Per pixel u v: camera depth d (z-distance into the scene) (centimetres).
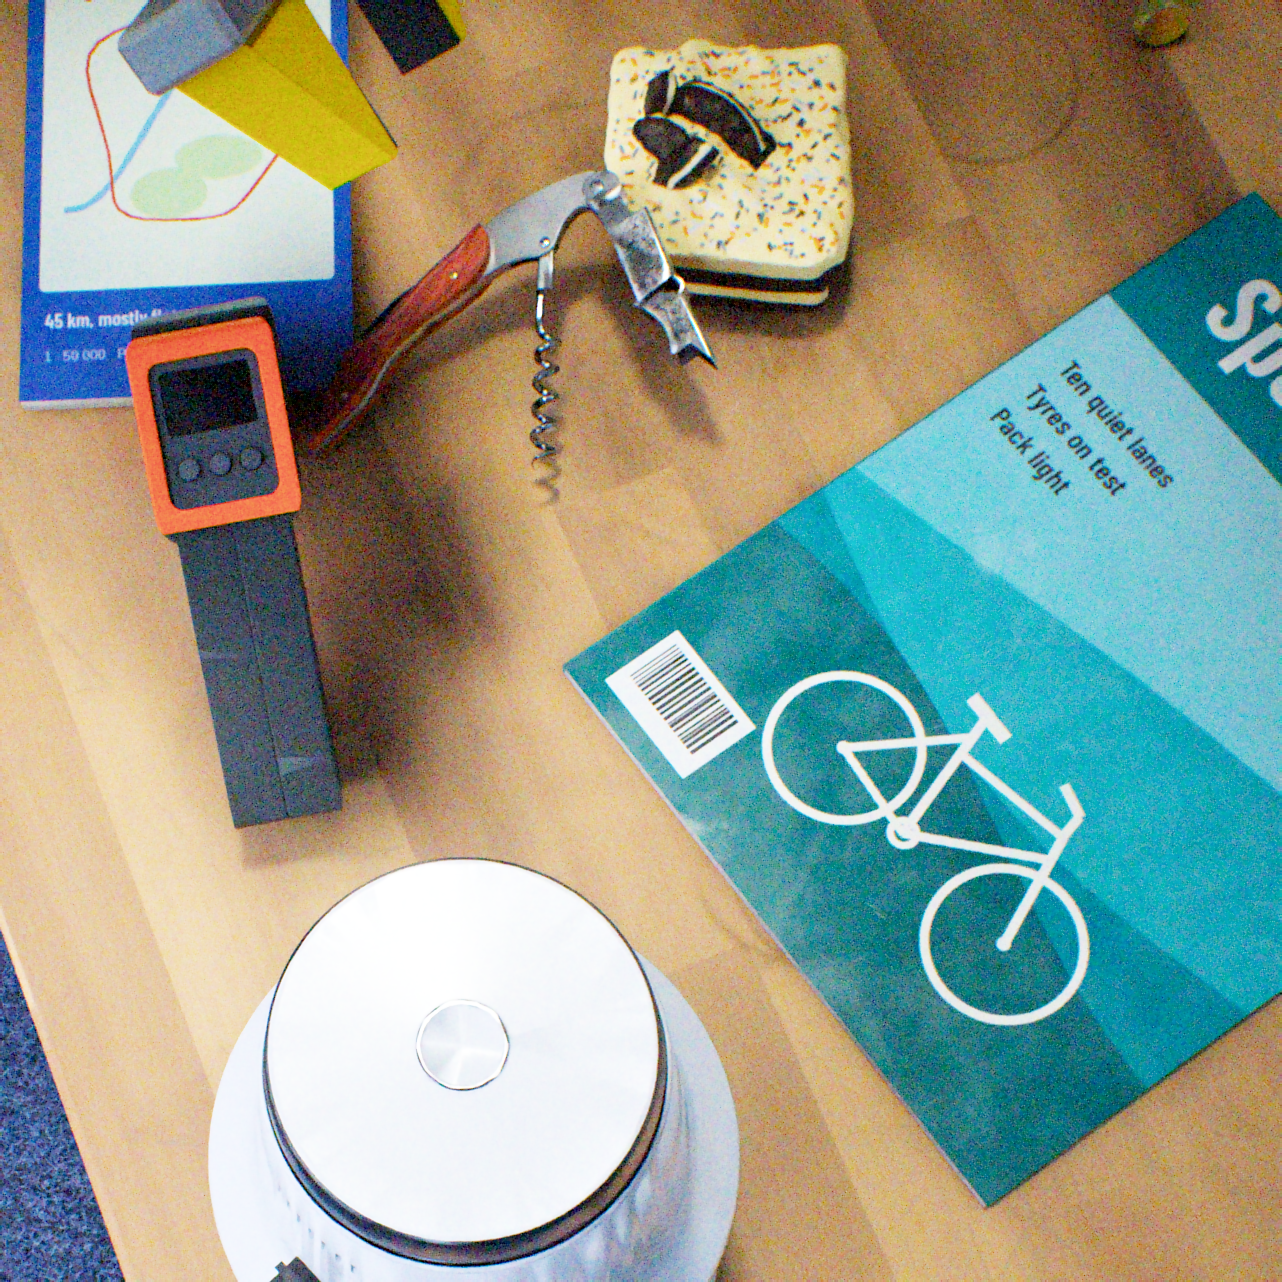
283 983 40.8
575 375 70.2
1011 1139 63.1
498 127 72.5
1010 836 65.3
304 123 40.8
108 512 69.8
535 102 72.7
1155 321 69.1
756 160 66.8
